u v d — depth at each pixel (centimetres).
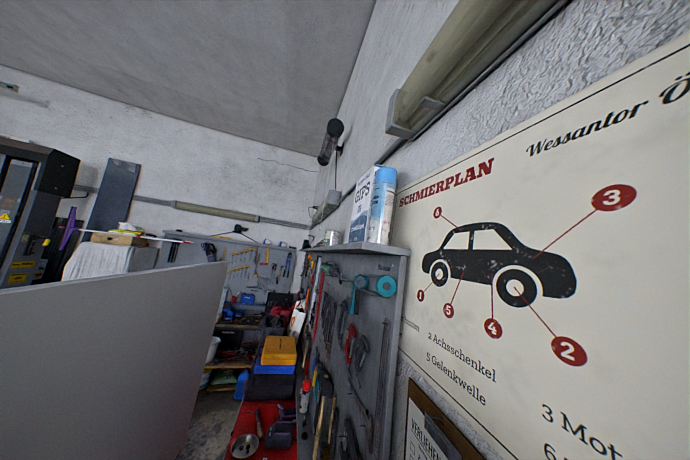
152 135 360.9
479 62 45.7
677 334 21.6
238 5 187.0
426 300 51.9
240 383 291.2
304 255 400.0
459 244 45.0
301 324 221.1
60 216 330.7
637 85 26.8
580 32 33.7
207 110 331.3
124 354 62.1
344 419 82.5
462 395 39.6
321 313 152.5
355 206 84.9
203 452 221.7
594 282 26.3
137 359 67.9
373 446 59.9
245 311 361.3
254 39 210.5
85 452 58.7
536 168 33.9
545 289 30.2
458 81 50.2
